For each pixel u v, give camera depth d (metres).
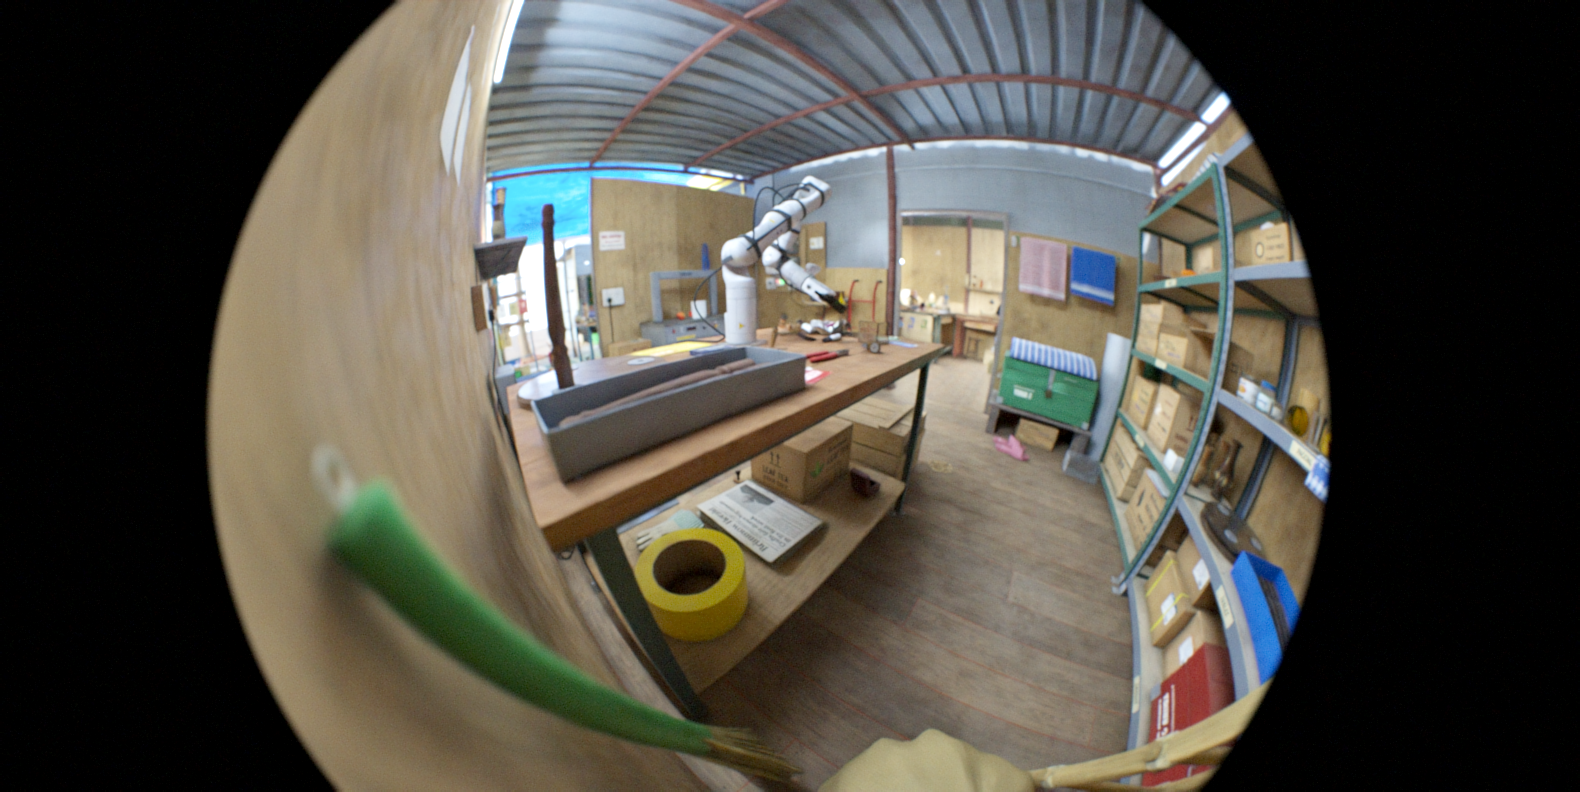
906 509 1.431
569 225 3.782
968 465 1.757
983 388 3.289
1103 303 1.445
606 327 2.750
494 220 0.783
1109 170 0.917
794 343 1.011
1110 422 1.483
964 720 0.516
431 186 0.152
